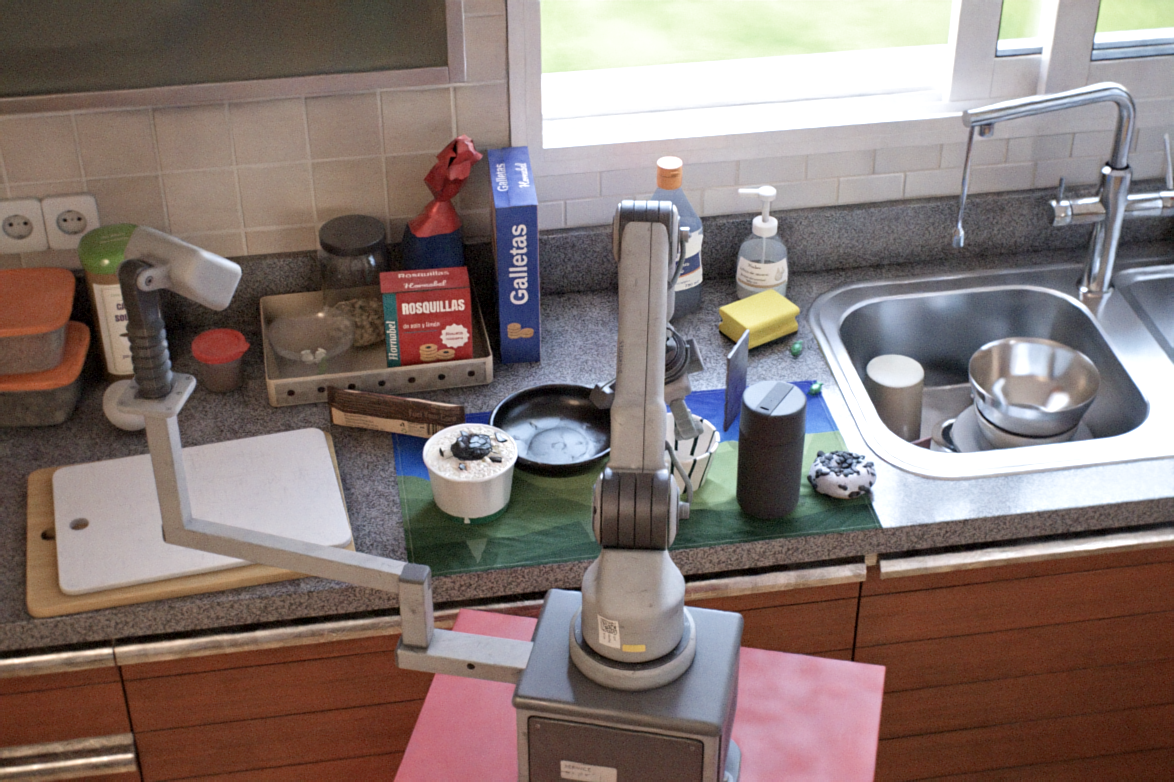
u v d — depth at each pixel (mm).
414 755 2020
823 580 2334
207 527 1863
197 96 2098
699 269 2652
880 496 2351
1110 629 2502
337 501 2305
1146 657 2546
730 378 2414
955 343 2782
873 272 2783
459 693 2096
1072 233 2825
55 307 2410
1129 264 2798
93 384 2547
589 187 2662
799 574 2327
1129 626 2505
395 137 2566
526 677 1815
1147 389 2536
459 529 2296
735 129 2691
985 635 2468
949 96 2724
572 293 2735
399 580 1800
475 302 2659
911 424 2666
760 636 2400
